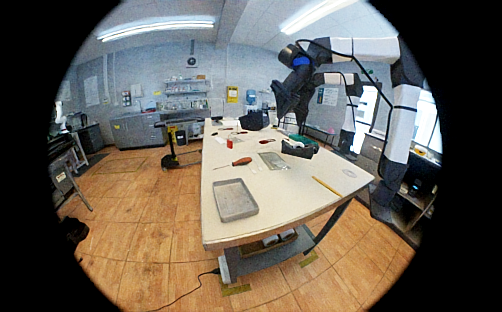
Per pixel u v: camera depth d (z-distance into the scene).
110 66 1.705
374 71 1.622
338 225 0.948
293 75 0.303
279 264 0.687
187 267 0.620
